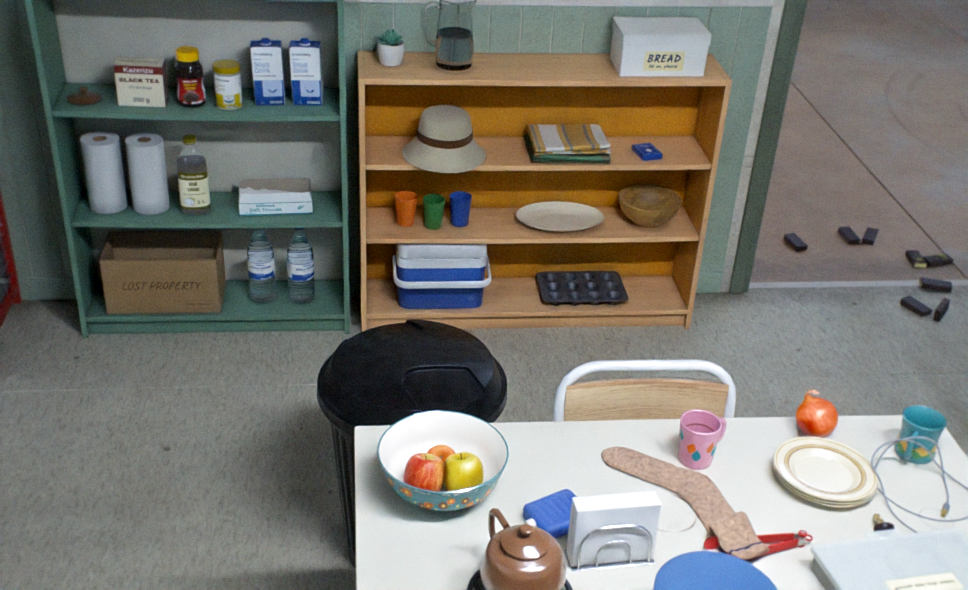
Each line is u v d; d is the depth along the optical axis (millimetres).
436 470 2135
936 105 6032
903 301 4322
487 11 3716
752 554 2059
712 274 4309
